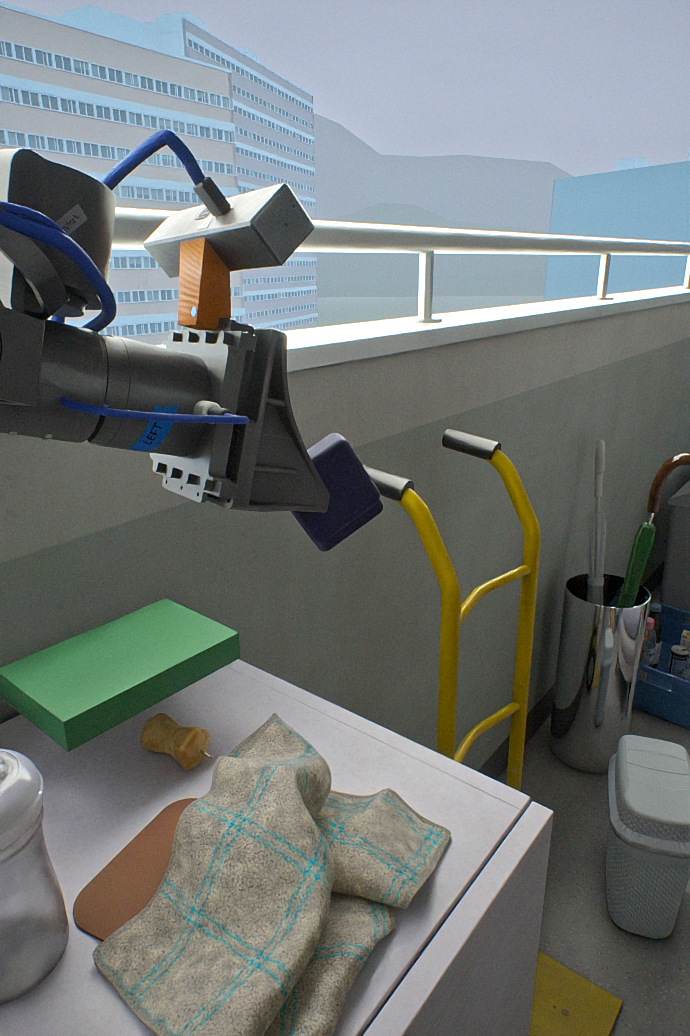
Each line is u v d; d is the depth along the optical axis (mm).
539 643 1847
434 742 1451
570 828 1635
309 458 424
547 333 1483
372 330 1081
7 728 645
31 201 302
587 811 1686
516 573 1062
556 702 1840
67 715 515
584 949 1350
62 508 670
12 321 273
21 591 654
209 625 641
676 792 1308
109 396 333
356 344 960
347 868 461
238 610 895
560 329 1534
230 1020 362
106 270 337
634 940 1367
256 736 533
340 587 1066
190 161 341
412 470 1163
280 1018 385
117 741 626
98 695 538
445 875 486
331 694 1107
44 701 532
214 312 376
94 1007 403
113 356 336
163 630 633
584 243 1680
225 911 424
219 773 486
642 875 1316
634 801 1298
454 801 552
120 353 340
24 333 279
